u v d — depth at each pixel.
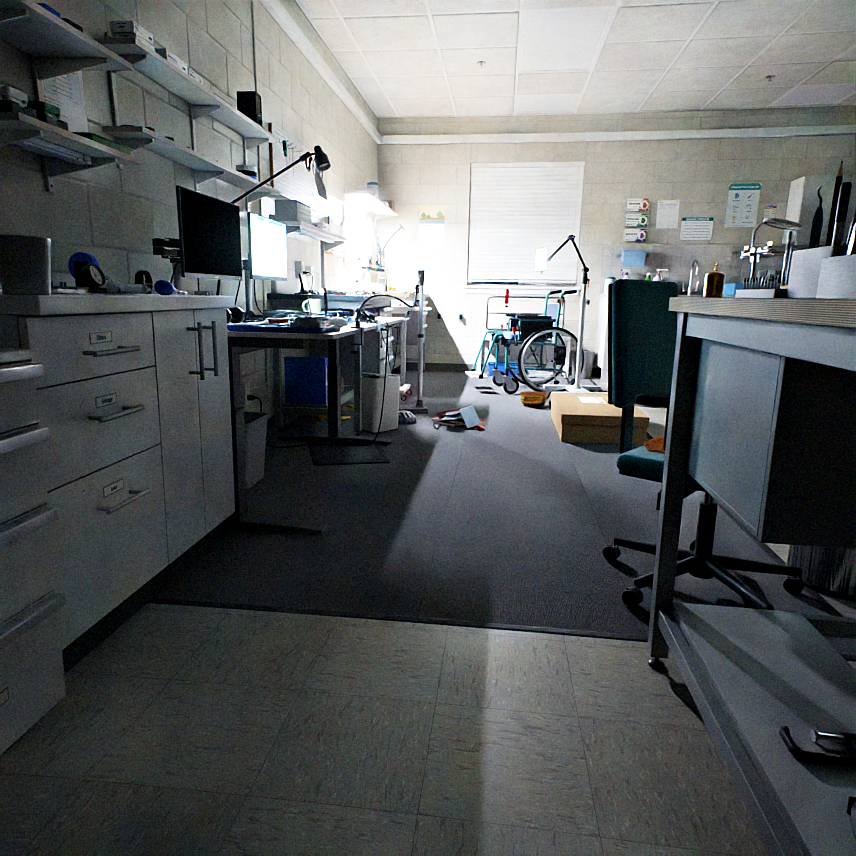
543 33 4.660
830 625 1.492
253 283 3.674
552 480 3.117
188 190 2.401
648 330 1.960
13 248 1.244
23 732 1.269
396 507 2.683
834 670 1.260
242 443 2.361
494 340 5.721
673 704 1.429
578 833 1.086
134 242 2.491
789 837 0.896
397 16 4.397
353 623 1.741
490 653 1.609
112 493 1.543
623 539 2.149
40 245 1.272
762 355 1.051
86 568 1.462
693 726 1.359
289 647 1.621
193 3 2.893
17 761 1.234
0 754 1.214
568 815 1.122
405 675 1.511
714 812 1.139
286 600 1.864
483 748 1.277
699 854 1.055
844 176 6.196
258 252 3.096
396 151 6.952
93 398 1.459
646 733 1.333
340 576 2.025
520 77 5.554
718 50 4.938
